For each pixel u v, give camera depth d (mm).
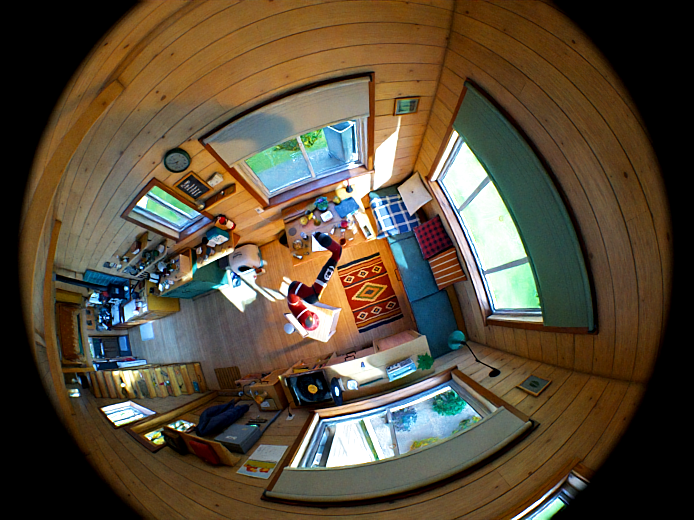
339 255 1427
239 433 1004
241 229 2299
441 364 1731
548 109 334
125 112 333
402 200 2399
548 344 709
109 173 549
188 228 1840
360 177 2121
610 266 245
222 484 412
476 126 885
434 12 369
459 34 461
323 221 2100
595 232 325
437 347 1965
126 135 465
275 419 1441
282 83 814
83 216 520
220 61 491
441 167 1678
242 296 2827
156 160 820
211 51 401
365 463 656
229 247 2116
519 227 876
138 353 2790
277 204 2040
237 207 1855
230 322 2751
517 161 703
